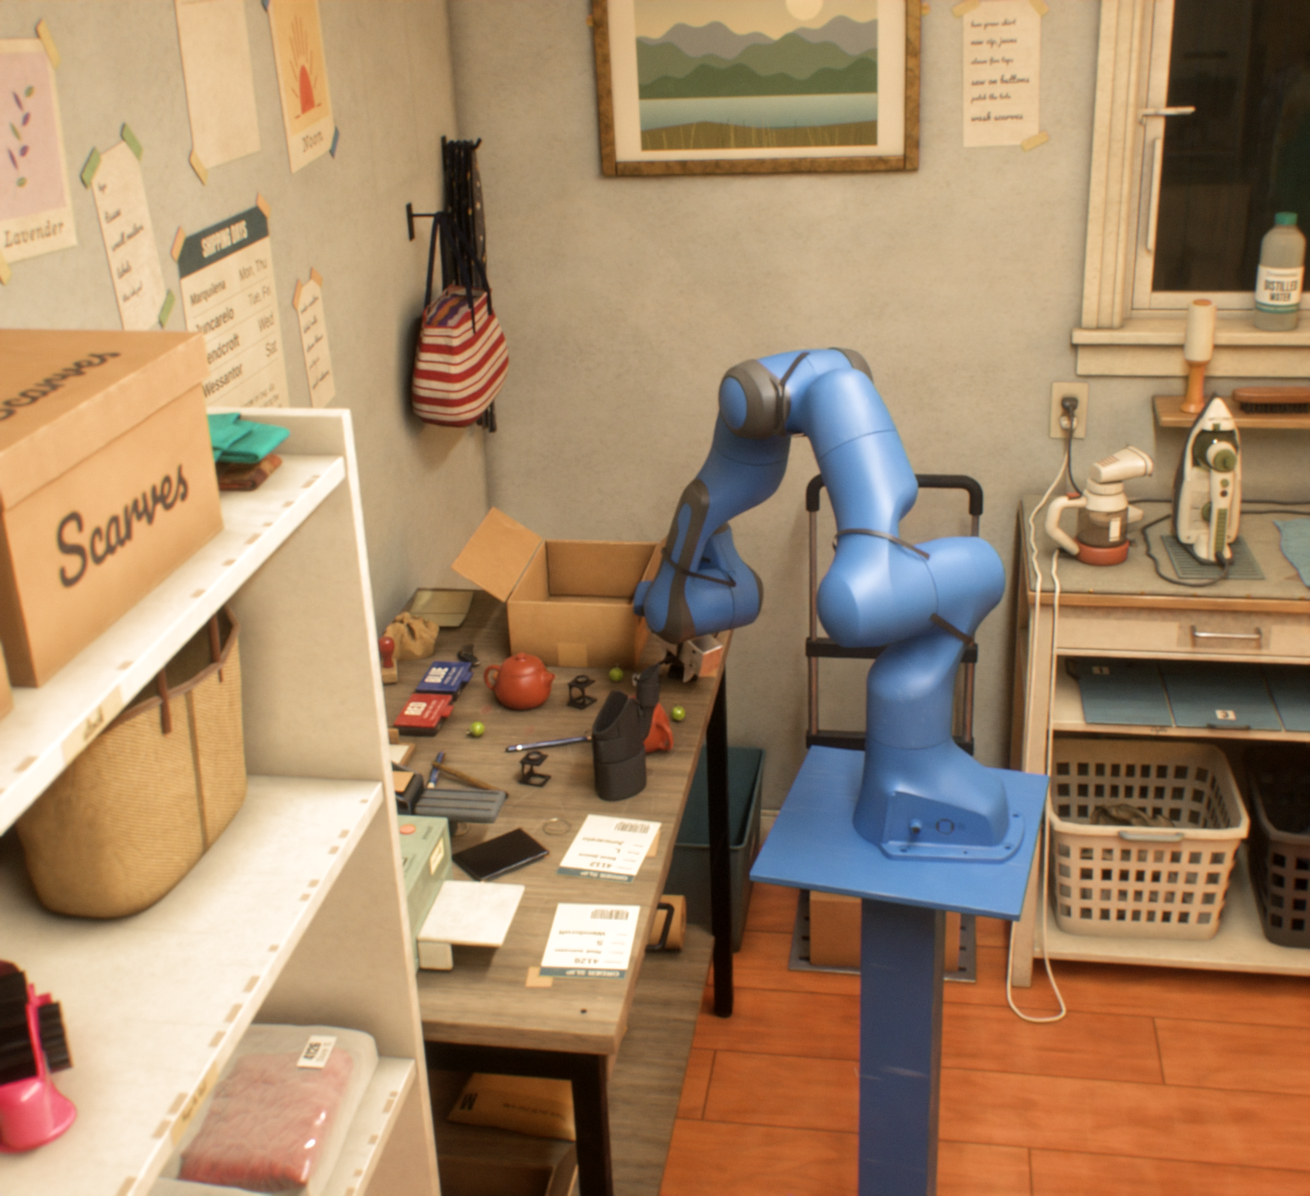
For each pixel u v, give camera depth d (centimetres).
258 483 151.5
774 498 350.1
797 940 347.8
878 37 309.7
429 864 202.1
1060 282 322.9
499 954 202.2
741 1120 299.9
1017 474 339.4
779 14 310.9
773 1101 304.1
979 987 332.2
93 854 147.1
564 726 254.7
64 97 182.8
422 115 307.6
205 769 158.2
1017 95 310.6
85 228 188.1
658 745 244.9
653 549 291.2
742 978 337.7
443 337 295.6
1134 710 309.1
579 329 342.5
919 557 203.4
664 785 237.4
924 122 315.3
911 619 201.2
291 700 172.1
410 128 301.0
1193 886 322.5
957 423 337.3
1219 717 305.3
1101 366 326.7
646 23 315.5
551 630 271.0
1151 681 319.4
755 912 358.5
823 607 201.5
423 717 254.7
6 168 171.6
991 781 214.3
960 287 326.4
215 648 157.2
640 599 256.6
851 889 206.4
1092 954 326.5
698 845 334.3
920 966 221.9
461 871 219.2
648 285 336.5
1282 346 319.5
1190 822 351.7
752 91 317.2
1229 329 320.0
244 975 144.4
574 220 333.8
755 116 318.9
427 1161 194.1
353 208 273.1
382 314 288.8
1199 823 349.8
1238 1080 304.6
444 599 299.0
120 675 117.8
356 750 173.2
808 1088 307.0
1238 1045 313.4
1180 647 298.4
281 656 170.2
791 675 365.7
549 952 201.9
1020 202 318.2
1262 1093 301.2
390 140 290.3
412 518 308.6
